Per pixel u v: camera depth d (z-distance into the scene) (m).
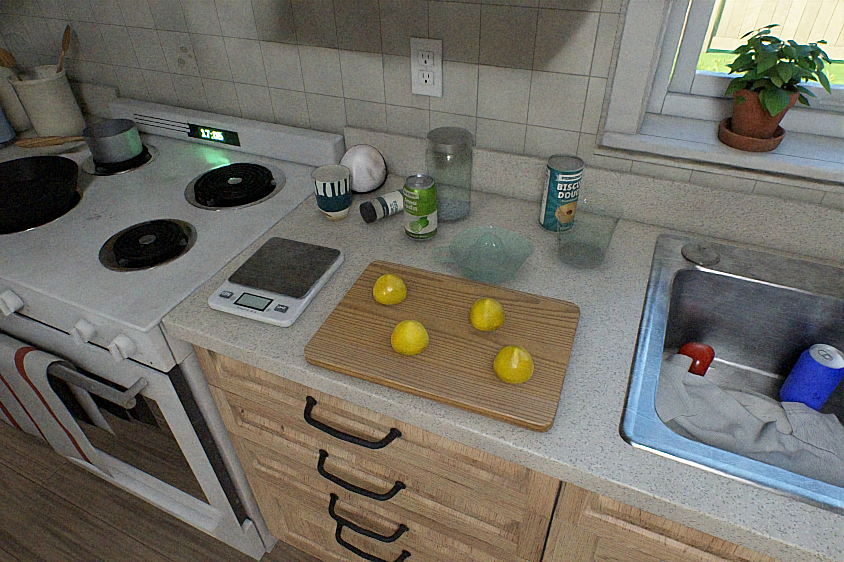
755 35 0.902
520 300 0.882
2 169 1.236
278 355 0.823
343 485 0.940
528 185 1.146
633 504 0.654
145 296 0.940
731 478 0.642
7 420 1.326
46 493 1.644
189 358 0.986
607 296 0.912
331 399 0.882
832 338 0.928
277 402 0.958
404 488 0.938
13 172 1.248
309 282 0.929
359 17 1.099
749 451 0.858
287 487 1.174
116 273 0.995
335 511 1.138
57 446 1.254
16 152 1.440
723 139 0.958
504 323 0.840
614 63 0.955
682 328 1.039
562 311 0.858
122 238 1.070
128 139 1.323
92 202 1.209
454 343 0.808
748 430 0.903
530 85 1.033
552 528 0.818
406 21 1.062
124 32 1.397
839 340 0.924
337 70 1.194
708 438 0.873
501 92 1.065
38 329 1.078
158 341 0.907
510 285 0.942
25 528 1.557
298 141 1.288
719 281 0.959
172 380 0.981
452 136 1.026
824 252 0.970
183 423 1.040
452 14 1.017
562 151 1.083
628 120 0.986
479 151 1.148
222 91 1.373
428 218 1.017
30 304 1.028
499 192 1.186
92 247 1.065
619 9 0.896
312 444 1.002
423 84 1.121
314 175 1.093
